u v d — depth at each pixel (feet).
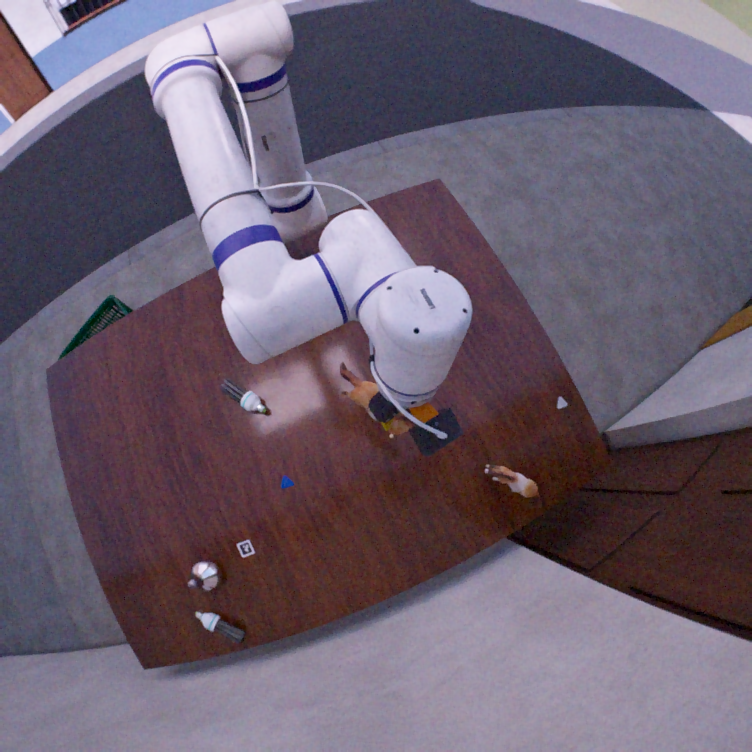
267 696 2.213
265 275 1.359
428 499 3.460
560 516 4.398
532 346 3.875
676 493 2.906
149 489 3.436
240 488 3.471
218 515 3.391
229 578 3.217
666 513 2.717
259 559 3.284
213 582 3.034
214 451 3.564
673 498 2.866
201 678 2.821
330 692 2.076
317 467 3.539
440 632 2.465
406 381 1.394
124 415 3.645
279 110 2.090
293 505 3.437
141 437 3.584
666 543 2.281
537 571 2.683
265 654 3.204
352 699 1.897
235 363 3.811
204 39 1.350
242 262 1.350
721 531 1.776
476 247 4.199
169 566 3.219
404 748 1.218
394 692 1.836
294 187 2.906
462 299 1.179
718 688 0.563
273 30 1.465
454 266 4.123
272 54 1.638
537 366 3.815
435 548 3.330
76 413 3.636
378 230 1.468
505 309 3.987
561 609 1.934
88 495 3.379
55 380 3.743
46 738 1.224
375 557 3.308
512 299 4.022
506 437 3.617
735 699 0.456
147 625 3.000
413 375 1.334
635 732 0.658
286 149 2.465
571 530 3.771
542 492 3.462
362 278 1.386
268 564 3.272
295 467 3.536
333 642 3.046
